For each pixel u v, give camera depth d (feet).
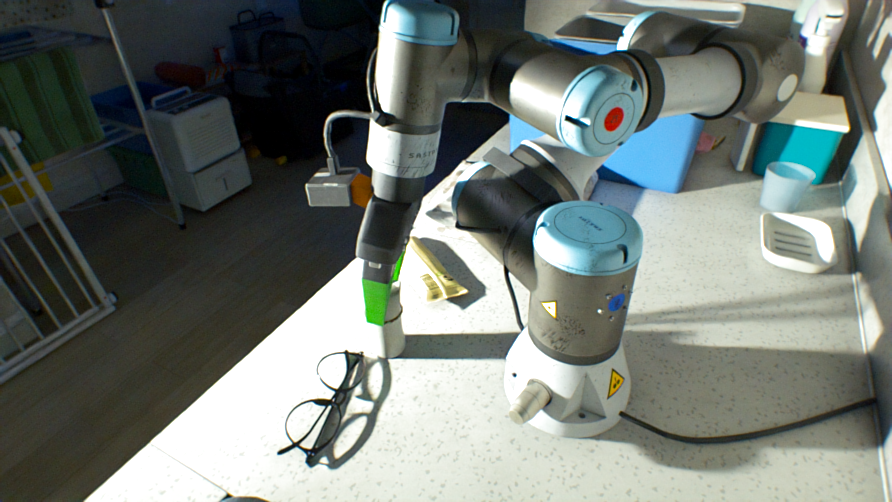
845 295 2.182
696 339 2.001
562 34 3.744
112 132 7.442
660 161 2.842
